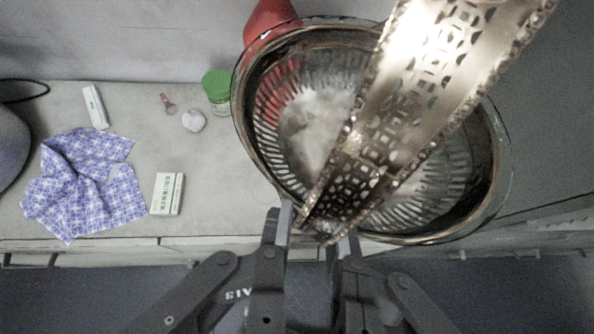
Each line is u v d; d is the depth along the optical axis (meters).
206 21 0.602
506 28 0.061
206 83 0.652
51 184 0.604
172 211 0.610
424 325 0.094
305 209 0.105
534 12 0.059
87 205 0.612
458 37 0.063
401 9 0.064
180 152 0.690
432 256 1.295
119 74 0.746
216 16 0.591
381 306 0.109
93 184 0.620
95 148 0.673
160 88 0.760
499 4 0.061
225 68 0.737
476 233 0.586
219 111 0.714
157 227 0.615
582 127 0.384
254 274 0.103
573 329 1.401
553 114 0.424
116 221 0.607
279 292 0.093
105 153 0.671
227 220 0.634
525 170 0.471
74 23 0.597
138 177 0.656
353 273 0.109
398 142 0.073
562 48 0.411
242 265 0.112
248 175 0.681
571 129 0.399
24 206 0.603
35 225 0.595
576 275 1.495
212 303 0.111
